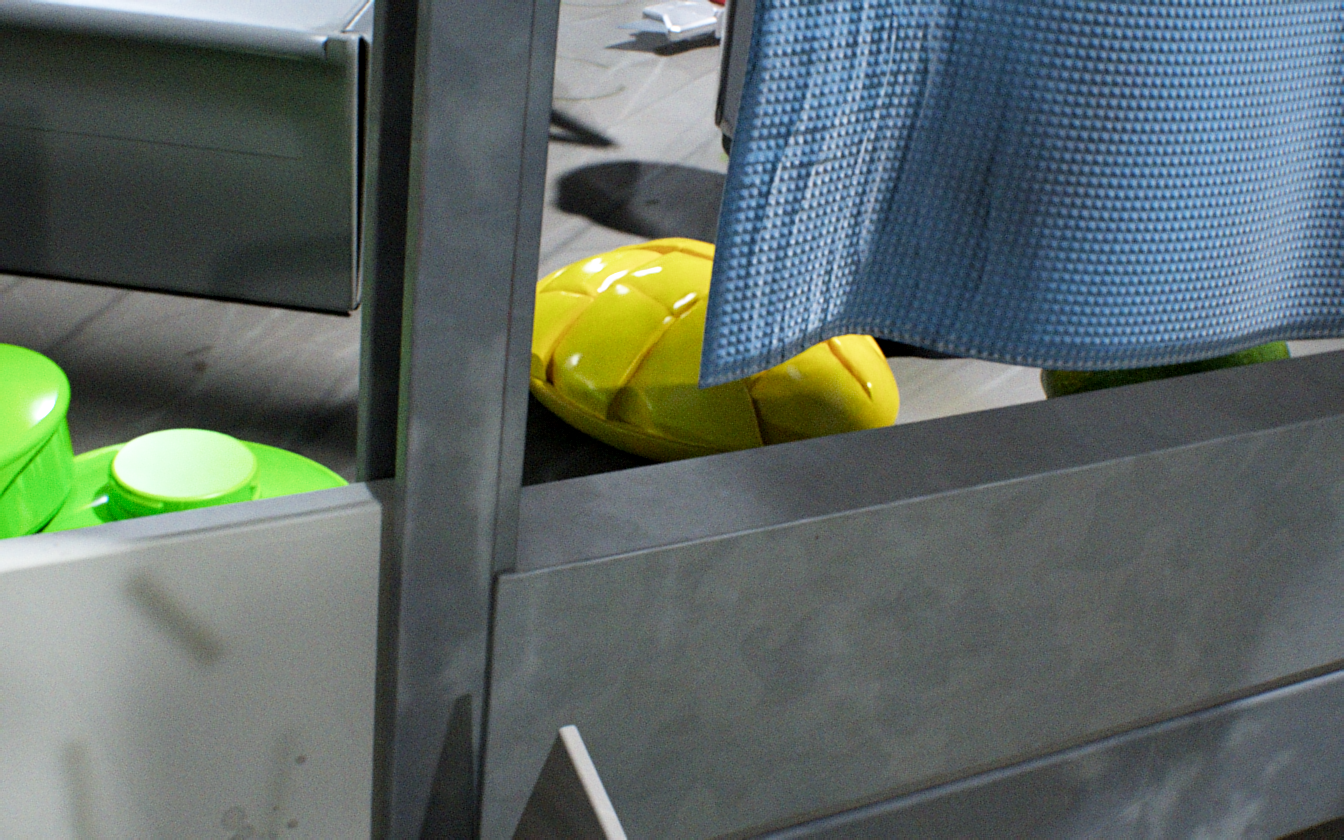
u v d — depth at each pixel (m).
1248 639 0.417
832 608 0.349
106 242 0.547
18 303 0.539
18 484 0.399
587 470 0.486
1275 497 0.397
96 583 0.284
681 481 0.342
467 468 0.298
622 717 0.336
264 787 0.318
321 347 0.533
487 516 0.304
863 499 0.343
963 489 0.350
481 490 0.301
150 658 0.295
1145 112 0.281
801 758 0.364
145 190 0.539
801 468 0.351
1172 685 0.411
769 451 0.356
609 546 0.320
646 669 0.334
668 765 0.348
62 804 0.300
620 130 0.720
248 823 0.320
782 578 0.339
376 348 0.300
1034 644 0.381
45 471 0.408
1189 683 0.413
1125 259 0.292
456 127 0.270
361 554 0.305
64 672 0.289
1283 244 0.316
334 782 0.324
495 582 0.310
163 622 0.293
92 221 0.545
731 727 0.351
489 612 0.314
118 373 0.507
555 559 0.315
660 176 0.679
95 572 0.283
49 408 0.409
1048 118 0.277
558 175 0.671
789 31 0.251
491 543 0.307
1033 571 0.371
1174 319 0.304
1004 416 0.378
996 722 0.387
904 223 0.285
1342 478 0.406
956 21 0.268
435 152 0.270
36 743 0.292
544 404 0.500
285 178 0.533
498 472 0.301
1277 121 0.300
